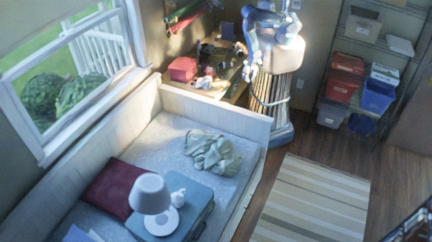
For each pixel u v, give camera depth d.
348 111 2.437
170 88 2.024
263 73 2.052
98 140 1.600
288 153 2.509
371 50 2.141
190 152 1.748
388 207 2.020
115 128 1.735
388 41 1.848
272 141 2.446
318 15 2.182
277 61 1.851
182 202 1.346
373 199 2.093
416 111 2.151
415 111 2.156
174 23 2.092
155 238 1.240
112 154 1.785
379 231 1.866
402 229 1.485
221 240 1.556
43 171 1.321
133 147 1.886
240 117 1.867
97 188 1.484
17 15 0.891
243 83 2.983
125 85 1.762
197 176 1.704
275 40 1.786
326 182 2.245
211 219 1.481
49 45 1.224
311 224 1.959
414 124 2.246
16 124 1.072
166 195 1.084
